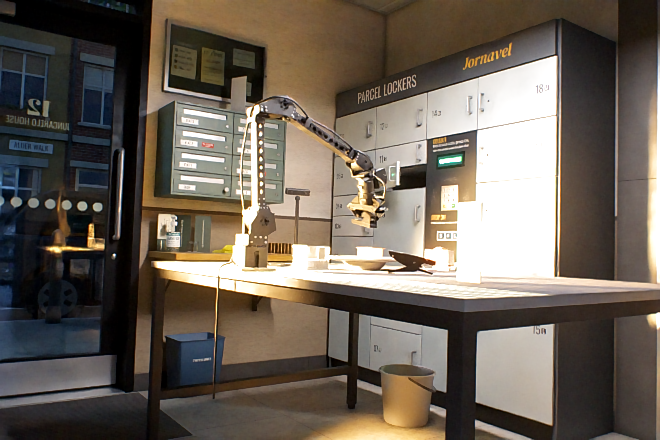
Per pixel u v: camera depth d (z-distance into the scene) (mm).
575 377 2494
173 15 3279
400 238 3253
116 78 3227
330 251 3885
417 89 3210
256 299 3518
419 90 3196
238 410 2822
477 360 2747
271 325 3606
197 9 3365
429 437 2509
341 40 3981
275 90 3662
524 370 2530
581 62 2579
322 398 3097
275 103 1842
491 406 2665
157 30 3223
